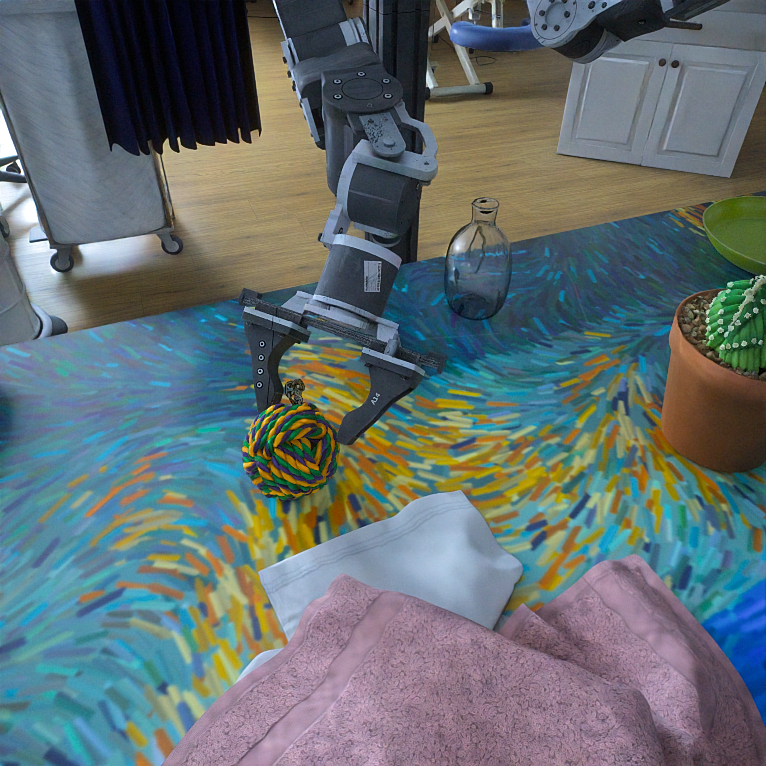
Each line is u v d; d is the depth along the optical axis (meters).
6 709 0.394
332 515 0.507
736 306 0.470
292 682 0.394
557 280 0.772
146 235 2.438
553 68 4.161
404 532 0.492
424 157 0.486
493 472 0.543
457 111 3.522
